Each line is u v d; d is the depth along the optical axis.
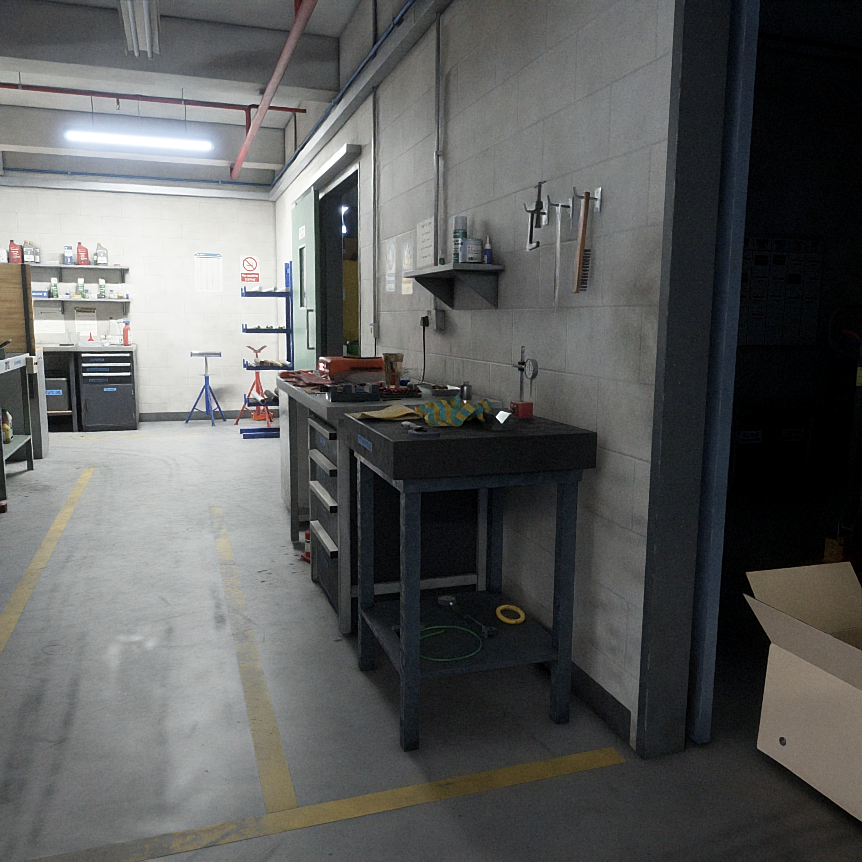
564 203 2.337
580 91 2.221
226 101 6.755
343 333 6.585
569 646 2.190
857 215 5.788
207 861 1.647
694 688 2.103
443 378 3.454
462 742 2.119
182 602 3.138
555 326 2.424
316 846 1.697
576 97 2.244
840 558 3.508
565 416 2.385
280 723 2.210
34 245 7.851
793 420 5.463
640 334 1.985
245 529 4.225
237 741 2.114
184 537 4.062
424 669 2.075
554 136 2.380
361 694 2.385
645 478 1.989
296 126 7.023
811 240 5.662
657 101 1.877
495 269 2.761
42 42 4.647
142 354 8.393
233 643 2.749
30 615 2.988
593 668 2.282
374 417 2.271
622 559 2.108
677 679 2.039
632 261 2.006
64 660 2.601
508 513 2.829
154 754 2.048
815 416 5.941
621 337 2.069
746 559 3.772
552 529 2.499
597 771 1.989
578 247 2.149
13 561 3.641
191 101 6.721
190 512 4.581
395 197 4.066
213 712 2.268
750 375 5.685
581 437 2.071
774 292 5.623
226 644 2.740
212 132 7.511
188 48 4.908
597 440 2.209
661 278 1.884
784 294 5.655
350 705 2.316
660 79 1.862
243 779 1.941
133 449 6.727
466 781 1.940
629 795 1.890
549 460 2.050
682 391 1.911
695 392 1.924
